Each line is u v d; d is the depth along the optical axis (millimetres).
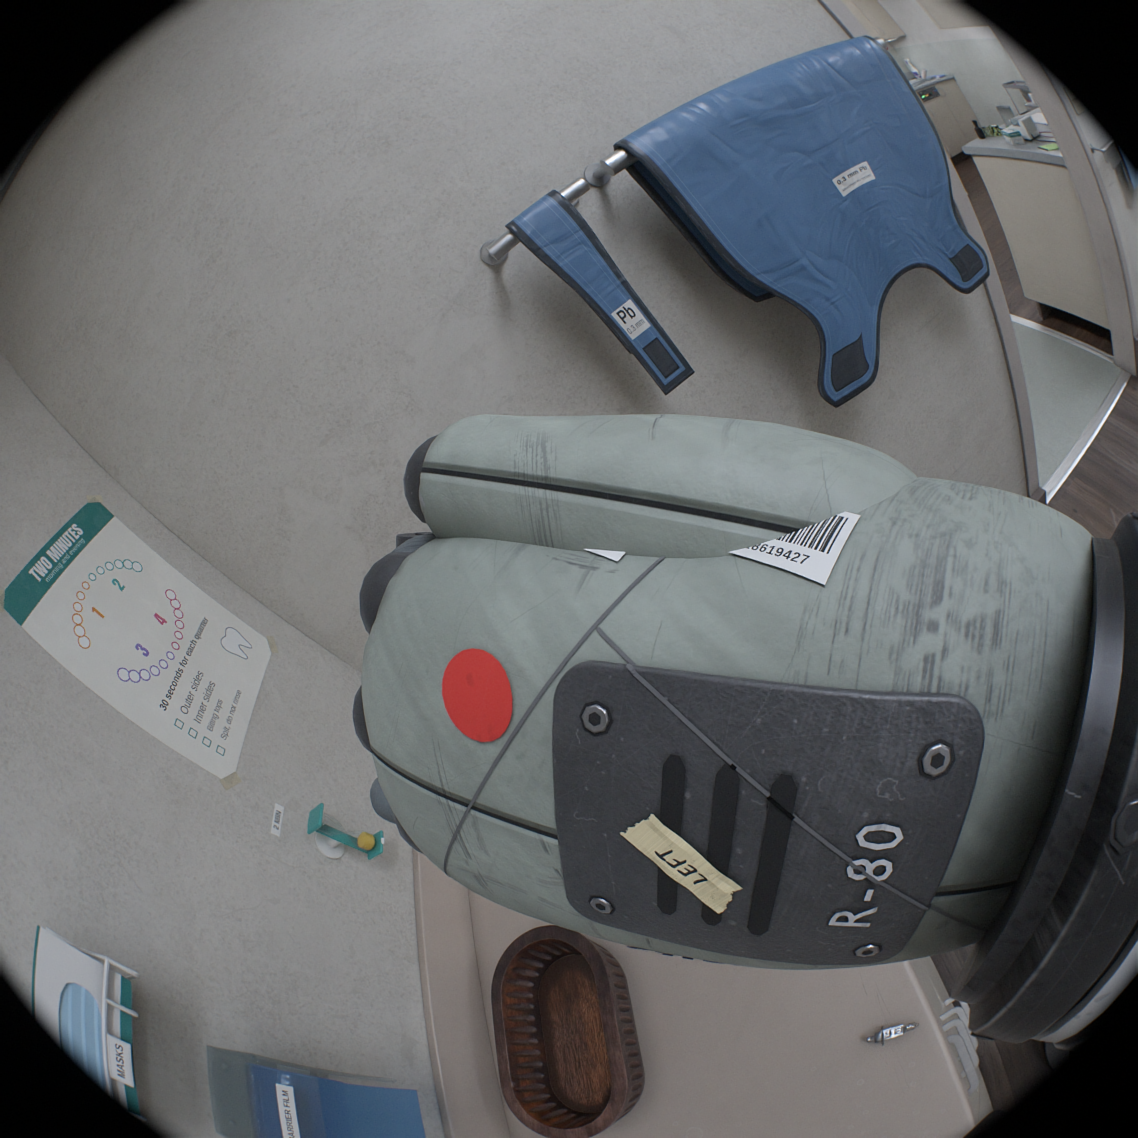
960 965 685
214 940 369
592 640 51
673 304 705
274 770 631
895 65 379
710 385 785
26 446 459
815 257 581
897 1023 271
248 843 511
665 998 447
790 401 822
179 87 314
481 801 59
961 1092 153
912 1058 228
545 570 57
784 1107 266
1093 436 1086
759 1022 364
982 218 2080
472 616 59
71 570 482
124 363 550
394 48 403
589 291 582
